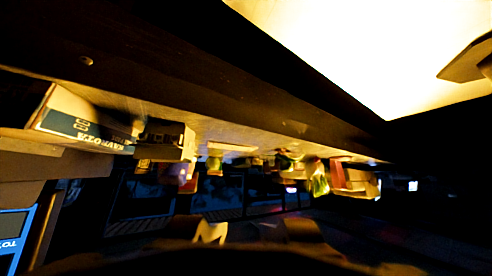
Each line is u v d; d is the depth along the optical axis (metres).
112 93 0.131
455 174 4.331
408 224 3.998
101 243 2.399
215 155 0.543
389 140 1.231
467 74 0.257
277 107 0.273
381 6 0.166
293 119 0.293
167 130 0.198
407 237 3.095
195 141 0.316
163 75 0.159
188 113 0.170
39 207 0.291
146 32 0.169
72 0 0.136
